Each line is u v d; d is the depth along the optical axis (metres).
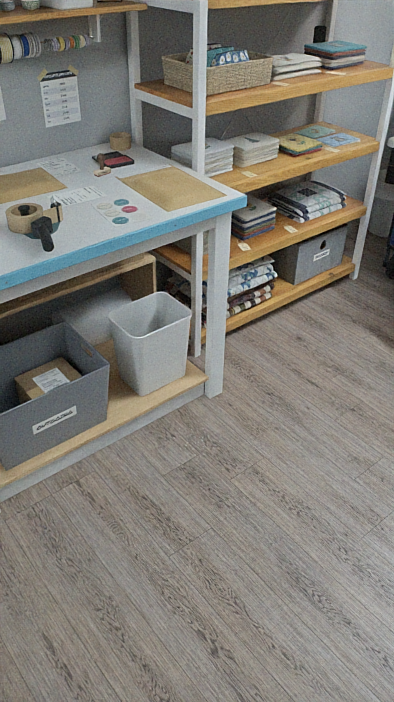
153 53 2.249
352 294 3.100
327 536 1.901
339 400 2.432
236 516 1.962
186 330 2.201
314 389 2.485
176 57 2.191
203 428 2.293
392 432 2.285
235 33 2.445
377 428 2.302
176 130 2.507
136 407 2.214
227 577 1.780
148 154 2.198
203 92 1.948
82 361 2.154
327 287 3.154
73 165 2.096
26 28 1.902
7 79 1.948
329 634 1.637
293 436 2.263
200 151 2.069
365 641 1.620
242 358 2.650
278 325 2.861
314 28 2.600
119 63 2.180
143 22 2.156
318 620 1.671
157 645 1.608
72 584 1.753
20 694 1.494
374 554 1.847
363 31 2.934
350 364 2.624
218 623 1.662
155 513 1.968
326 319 2.908
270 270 2.766
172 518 1.953
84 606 1.697
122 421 2.153
